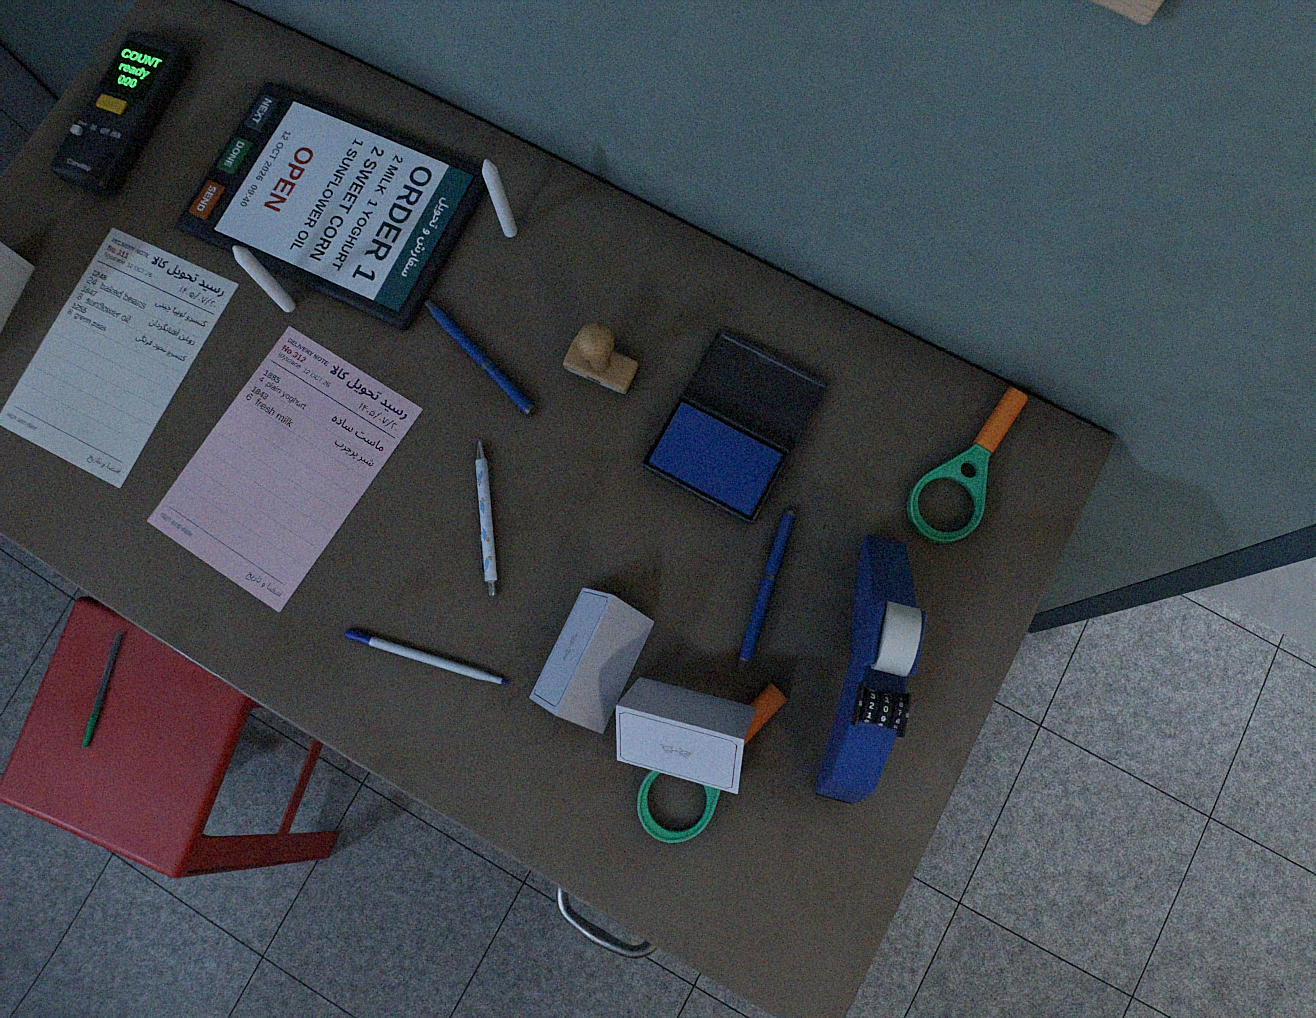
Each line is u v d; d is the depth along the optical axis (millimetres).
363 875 1451
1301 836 1437
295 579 793
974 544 791
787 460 810
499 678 768
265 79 903
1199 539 911
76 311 852
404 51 853
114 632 1088
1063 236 621
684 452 799
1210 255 564
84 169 855
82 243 868
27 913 1443
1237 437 722
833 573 787
